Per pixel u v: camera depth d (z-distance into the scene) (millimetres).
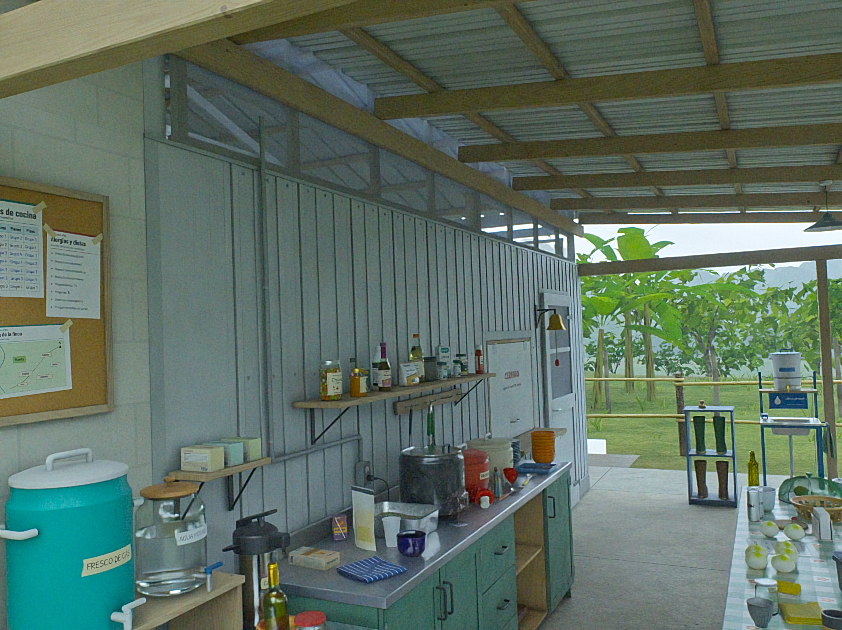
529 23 2884
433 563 2781
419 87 3751
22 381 1927
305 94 3159
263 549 2413
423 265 4309
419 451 3553
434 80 3625
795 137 3953
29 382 1945
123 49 1380
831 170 4882
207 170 2652
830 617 2293
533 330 6297
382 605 2435
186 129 2575
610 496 7552
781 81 2951
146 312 2359
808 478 4102
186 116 2578
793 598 2677
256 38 2700
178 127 2543
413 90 3821
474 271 5070
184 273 2522
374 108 3793
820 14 2658
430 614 2781
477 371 4541
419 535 2929
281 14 1256
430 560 2810
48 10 1447
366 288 3676
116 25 1362
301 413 3115
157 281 2404
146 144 2388
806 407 6931
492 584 3417
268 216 2969
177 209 2506
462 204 8526
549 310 6308
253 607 2399
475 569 3218
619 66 3297
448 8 2350
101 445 2176
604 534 6179
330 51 3301
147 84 2474
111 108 2270
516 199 5848
